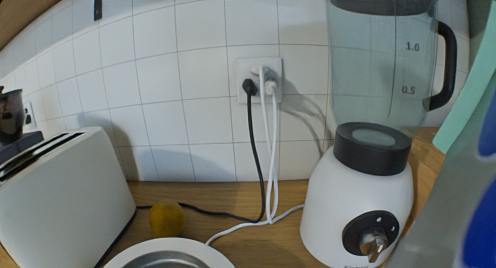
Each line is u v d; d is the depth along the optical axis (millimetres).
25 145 243
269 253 272
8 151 196
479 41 251
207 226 330
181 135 421
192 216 355
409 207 182
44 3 242
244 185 449
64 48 331
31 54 323
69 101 387
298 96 384
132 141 429
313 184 250
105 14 310
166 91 383
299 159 438
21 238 105
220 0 313
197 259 193
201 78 373
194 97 388
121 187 305
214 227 328
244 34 339
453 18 272
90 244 210
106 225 251
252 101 382
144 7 312
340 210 201
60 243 158
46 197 152
